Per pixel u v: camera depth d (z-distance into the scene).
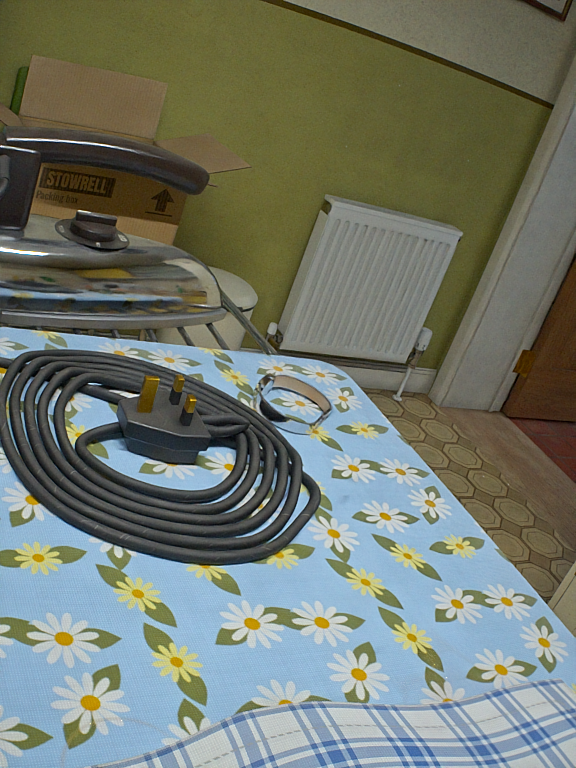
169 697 0.320
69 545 0.381
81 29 1.874
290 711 0.334
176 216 1.789
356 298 2.583
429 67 2.326
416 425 2.771
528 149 2.643
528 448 2.909
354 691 0.358
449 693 0.375
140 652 0.337
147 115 1.933
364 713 0.346
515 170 2.670
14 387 0.471
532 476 2.713
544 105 2.569
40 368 0.503
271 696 0.339
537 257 2.774
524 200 2.651
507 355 2.979
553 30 2.418
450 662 0.397
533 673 0.408
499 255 2.745
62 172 1.615
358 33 2.178
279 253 2.478
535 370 3.018
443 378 2.959
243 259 2.438
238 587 0.397
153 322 0.657
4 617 0.325
